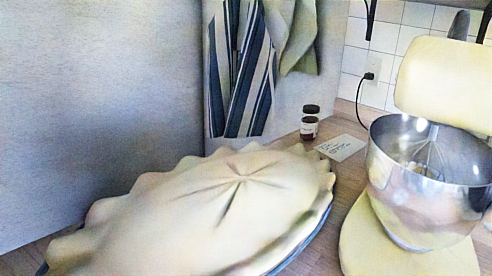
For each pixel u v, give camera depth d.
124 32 0.671
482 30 0.537
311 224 0.209
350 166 0.420
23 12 0.507
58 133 0.596
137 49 0.709
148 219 0.177
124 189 0.762
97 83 0.643
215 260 0.163
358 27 0.646
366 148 0.230
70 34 0.577
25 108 0.539
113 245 0.159
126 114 0.721
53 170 0.603
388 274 0.199
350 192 0.343
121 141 0.725
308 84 0.749
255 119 0.808
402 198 0.175
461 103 0.146
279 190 0.238
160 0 0.735
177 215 0.183
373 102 0.671
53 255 0.146
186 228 0.174
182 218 0.181
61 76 0.579
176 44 0.807
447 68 0.147
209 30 0.714
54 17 0.548
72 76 0.596
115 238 0.163
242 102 0.744
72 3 0.568
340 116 0.701
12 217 0.558
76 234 0.158
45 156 0.585
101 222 0.177
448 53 0.161
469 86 0.143
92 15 0.604
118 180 0.741
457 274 0.214
